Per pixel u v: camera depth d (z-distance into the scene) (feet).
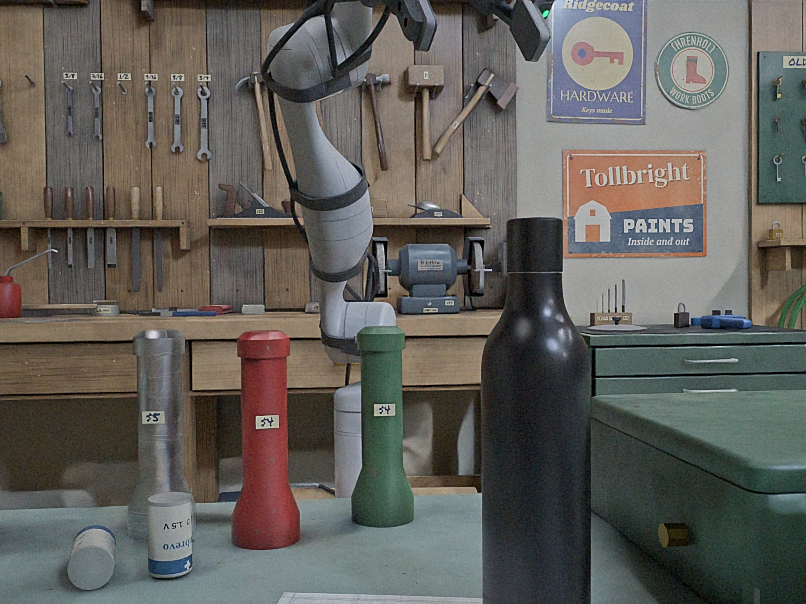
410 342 6.701
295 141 3.199
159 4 8.212
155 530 2.031
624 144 8.789
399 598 1.904
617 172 8.774
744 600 1.691
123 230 8.233
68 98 8.114
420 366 6.713
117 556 2.225
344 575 2.064
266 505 2.285
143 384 2.398
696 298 8.908
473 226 8.424
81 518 2.592
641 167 8.799
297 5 8.350
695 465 1.897
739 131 8.912
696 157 8.856
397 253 8.510
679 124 8.844
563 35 8.682
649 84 8.801
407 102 8.484
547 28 1.661
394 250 8.506
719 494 1.787
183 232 8.036
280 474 2.321
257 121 8.339
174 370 2.420
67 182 8.165
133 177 8.231
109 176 8.208
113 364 6.473
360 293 8.480
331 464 8.559
